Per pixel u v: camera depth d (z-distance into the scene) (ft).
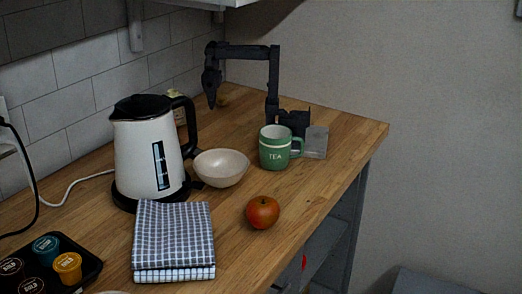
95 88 3.660
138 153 2.927
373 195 4.940
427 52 4.003
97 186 3.367
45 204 3.003
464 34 3.766
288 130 3.652
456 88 3.995
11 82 2.968
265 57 3.637
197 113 4.539
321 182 3.520
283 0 4.539
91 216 3.050
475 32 3.710
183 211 2.823
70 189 3.317
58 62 3.270
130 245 2.816
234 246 2.850
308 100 4.878
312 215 3.154
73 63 3.395
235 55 3.646
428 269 4.952
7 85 2.947
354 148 4.010
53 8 3.098
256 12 4.761
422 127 4.323
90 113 3.685
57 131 3.434
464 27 3.742
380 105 4.463
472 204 4.363
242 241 2.894
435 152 4.355
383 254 5.198
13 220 2.962
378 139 4.210
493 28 3.618
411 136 4.422
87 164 3.634
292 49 4.722
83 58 3.466
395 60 4.193
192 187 3.184
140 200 2.820
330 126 4.376
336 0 4.250
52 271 2.557
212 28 4.839
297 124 3.917
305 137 4.041
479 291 4.363
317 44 4.548
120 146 2.942
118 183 3.103
